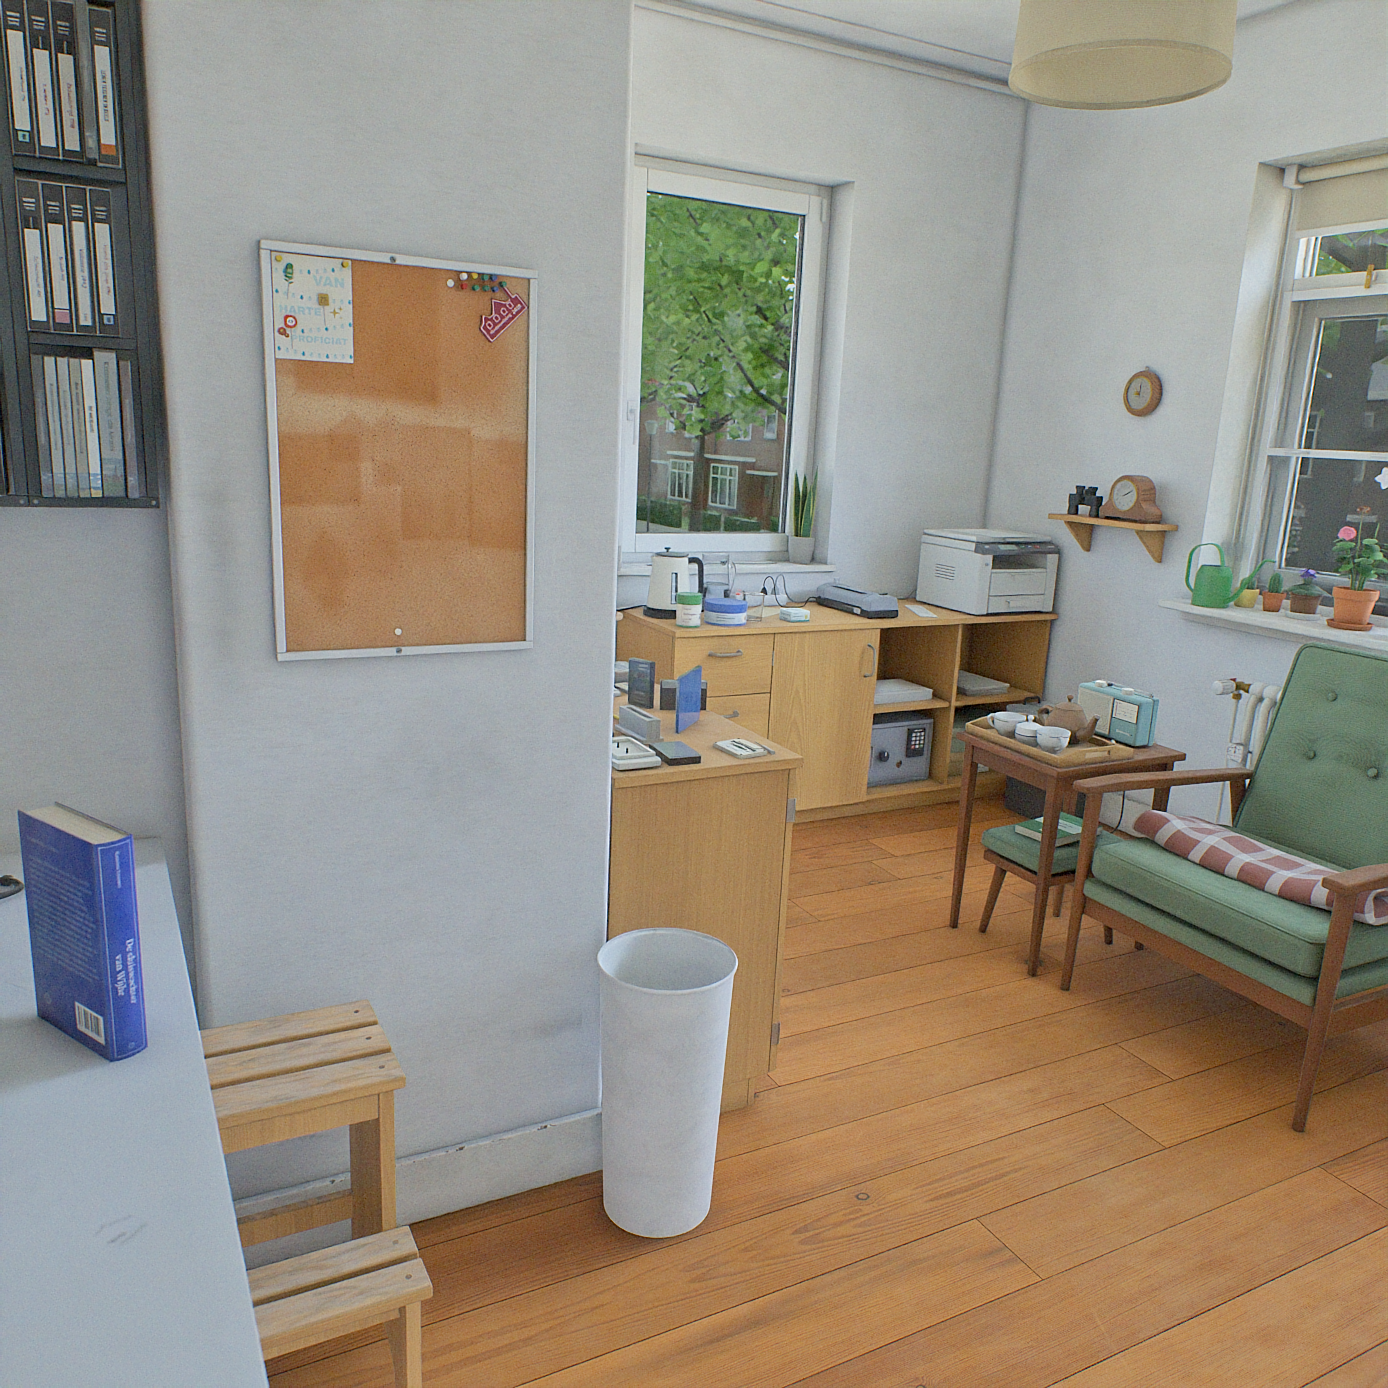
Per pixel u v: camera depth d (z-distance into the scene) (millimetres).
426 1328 1819
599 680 1997
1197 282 3897
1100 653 4387
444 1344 1789
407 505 1760
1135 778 2963
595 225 1810
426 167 1672
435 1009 1993
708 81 3884
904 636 4654
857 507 4574
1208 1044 2807
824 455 4532
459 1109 2061
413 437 1741
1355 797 2923
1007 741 3127
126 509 1732
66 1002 1242
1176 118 3925
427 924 1949
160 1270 922
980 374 4711
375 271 1662
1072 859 3145
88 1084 1166
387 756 1848
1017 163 4557
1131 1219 2158
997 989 3035
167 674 1812
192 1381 819
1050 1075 2635
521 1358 1770
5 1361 828
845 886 3674
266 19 1535
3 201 1501
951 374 4642
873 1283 1963
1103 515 4158
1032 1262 2032
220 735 1719
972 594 4367
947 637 4420
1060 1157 2334
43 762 1758
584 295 1827
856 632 4107
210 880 1761
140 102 1623
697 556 4452
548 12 1703
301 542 1700
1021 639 4703
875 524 4634
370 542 1747
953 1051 2718
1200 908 2644
